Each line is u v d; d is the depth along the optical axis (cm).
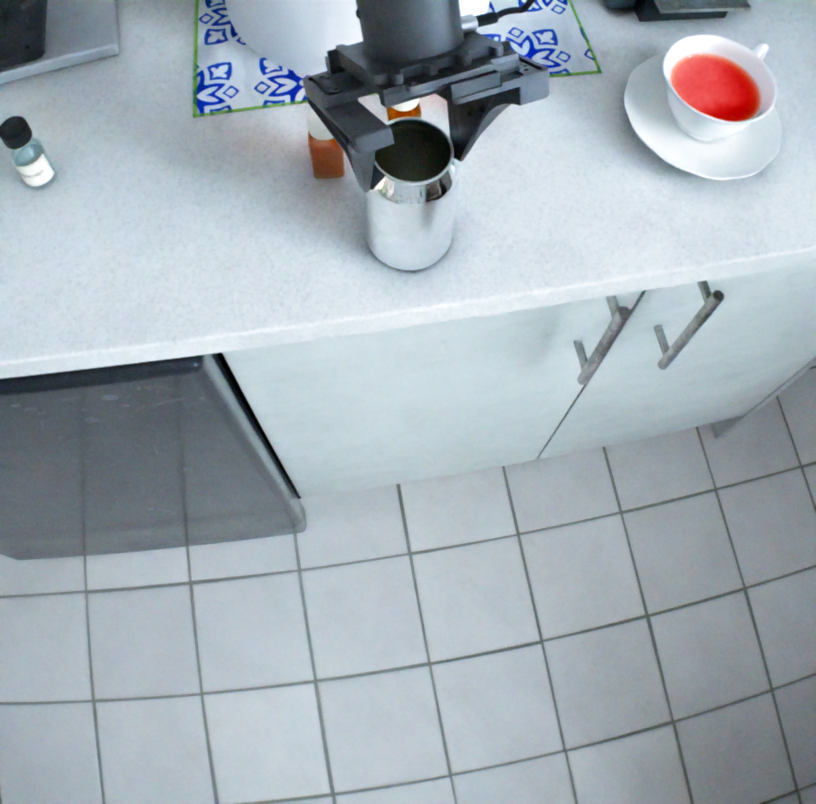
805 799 107.3
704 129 61.6
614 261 59.4
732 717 115.8
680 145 64.8
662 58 68.9
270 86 67.2
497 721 115.7
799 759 111.2
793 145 66.7
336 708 115.9
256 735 112.5
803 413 146.7
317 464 103.7
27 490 82.0
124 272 57.0
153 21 71.4
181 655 118.7
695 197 63.0
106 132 64.0
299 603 125.0
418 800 108.2
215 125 64.8
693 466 140.6
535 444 115.6
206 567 127.2
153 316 55.2
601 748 113.3
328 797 107.8
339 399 82.0
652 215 61.8
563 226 60.9
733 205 62.7
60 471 77.1
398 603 125.9
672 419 120.1
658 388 102.0
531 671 120.4
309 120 57.3
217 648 119.9
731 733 114.3
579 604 126.7
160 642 119.6
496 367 82.0
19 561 124.5
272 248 58.7
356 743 112.9
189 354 56.3
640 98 66.8
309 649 121.0
